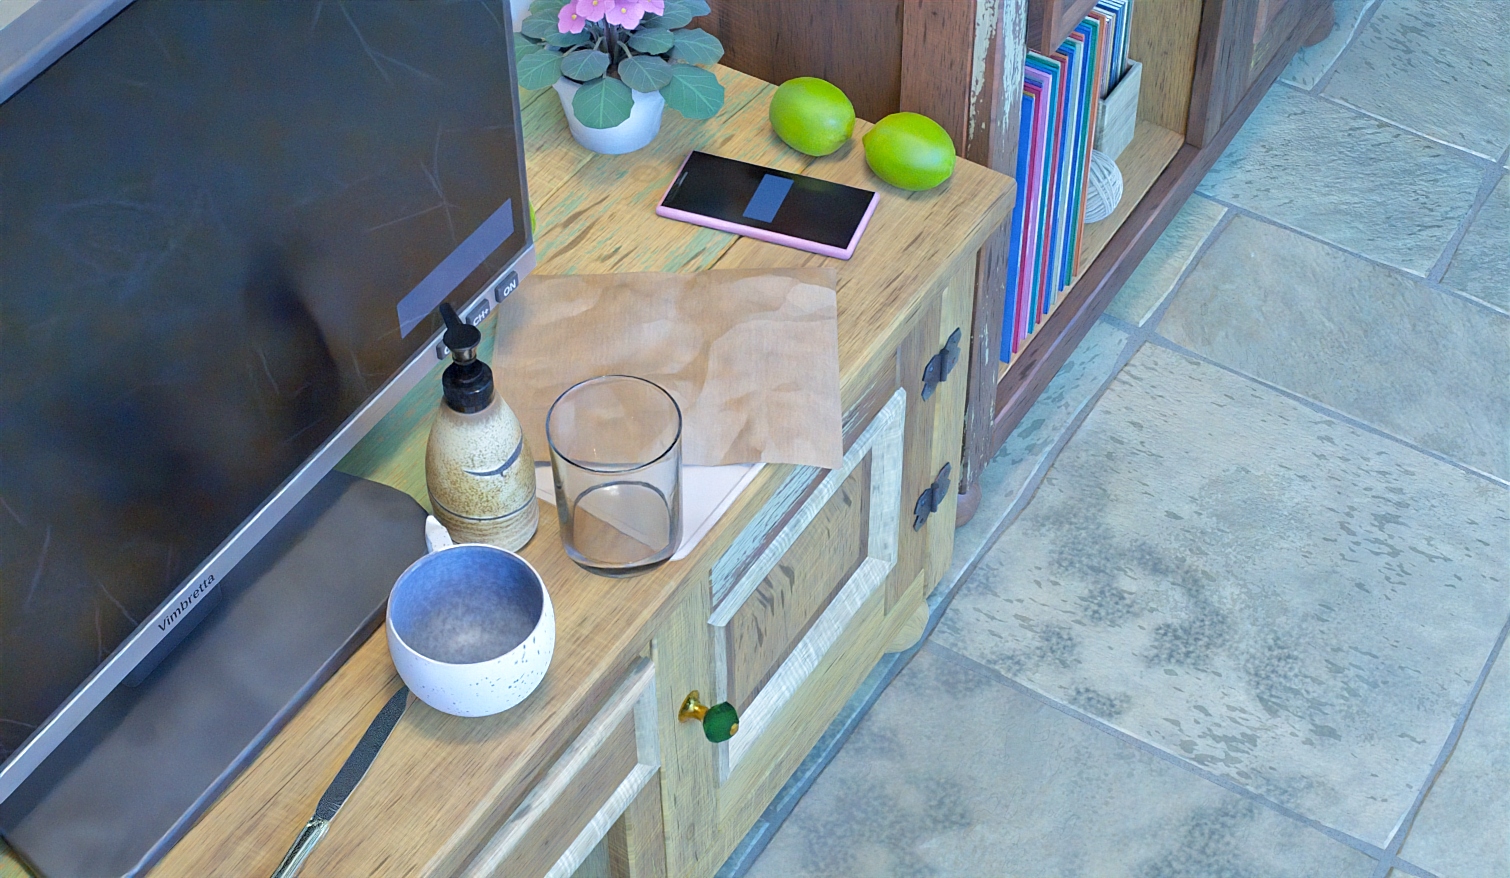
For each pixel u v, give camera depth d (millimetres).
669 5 1759
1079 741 2061
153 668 1428
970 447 2103
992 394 2097
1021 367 2191
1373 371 2372
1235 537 2221
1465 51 2744
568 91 1732
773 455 1558
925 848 1987
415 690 1387
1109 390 2358
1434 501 2247
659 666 1591
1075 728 2071
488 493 1457
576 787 1498
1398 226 2525
